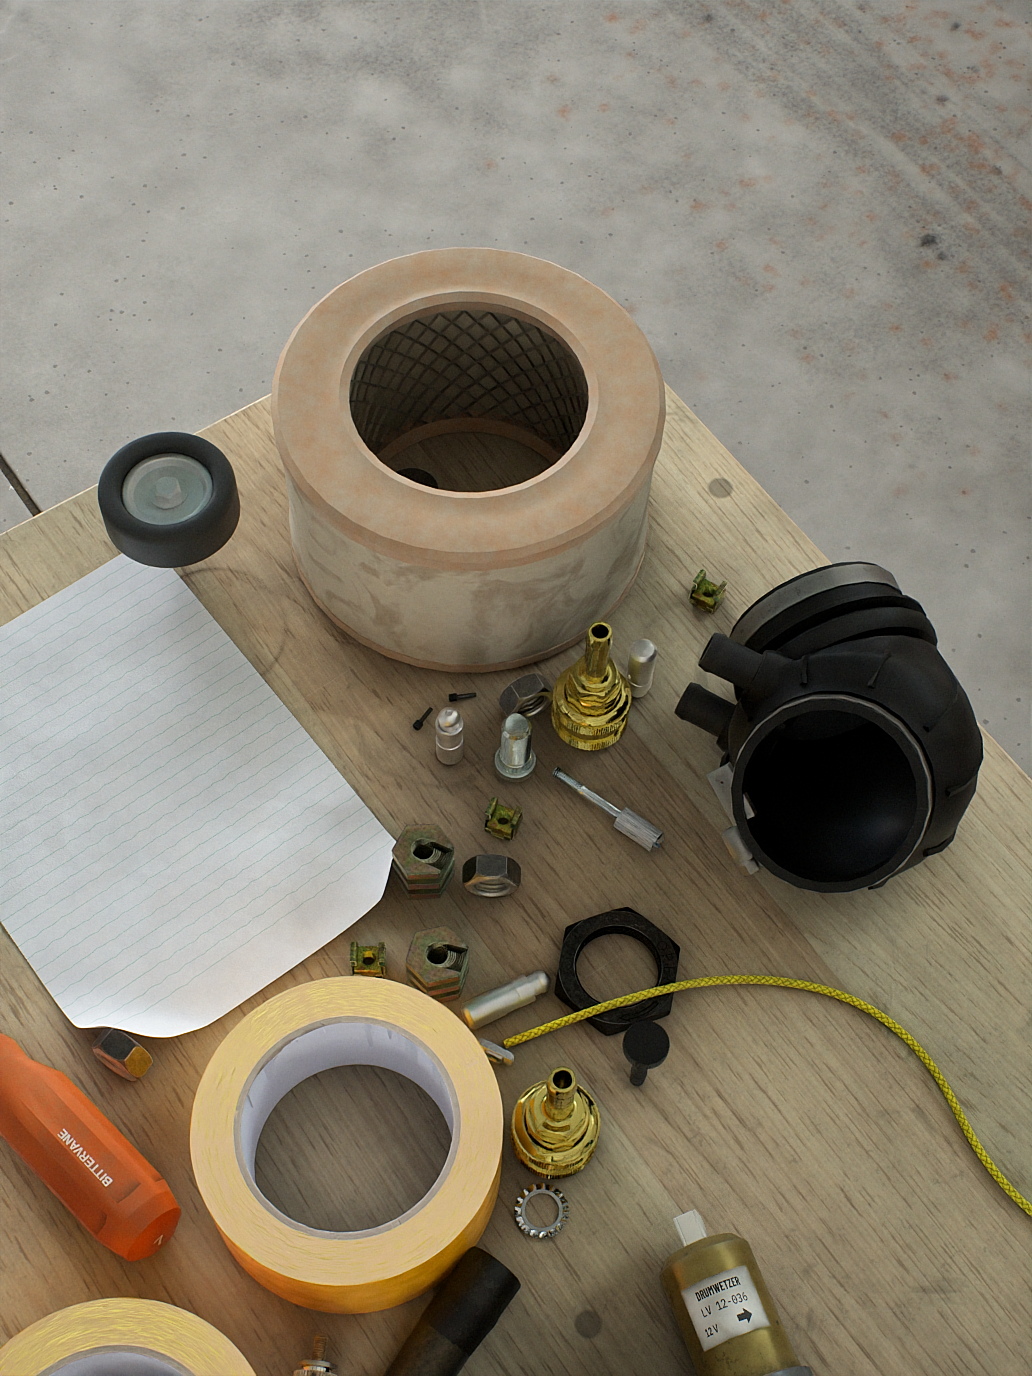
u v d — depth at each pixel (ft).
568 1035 2.424
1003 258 6.141
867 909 2.521
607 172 6.282
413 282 2.631
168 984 2.441
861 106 6.464
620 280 6.052
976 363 5.923
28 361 5.827
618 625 2.730
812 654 2.417
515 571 2.458
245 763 2.600
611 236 6.143
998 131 6.423
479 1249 2.225
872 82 6.523
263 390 5.796
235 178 6.225
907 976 2.476
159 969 2.451
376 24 6.599
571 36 6.595
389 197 6.202
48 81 6.420
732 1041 2.426
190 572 2.755
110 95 6.396
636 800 2.592
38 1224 2.289
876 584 2.488
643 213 6.196
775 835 2.495
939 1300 2.273
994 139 6.404
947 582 5.516
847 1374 2.228
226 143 6.301
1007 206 6.254
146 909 2.491
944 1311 2.267
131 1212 2.198
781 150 6.353
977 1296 2.277
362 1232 2.133
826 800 2.597
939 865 2.556
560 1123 2.231
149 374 5.815
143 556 2.648
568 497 2.456
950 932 2.508
